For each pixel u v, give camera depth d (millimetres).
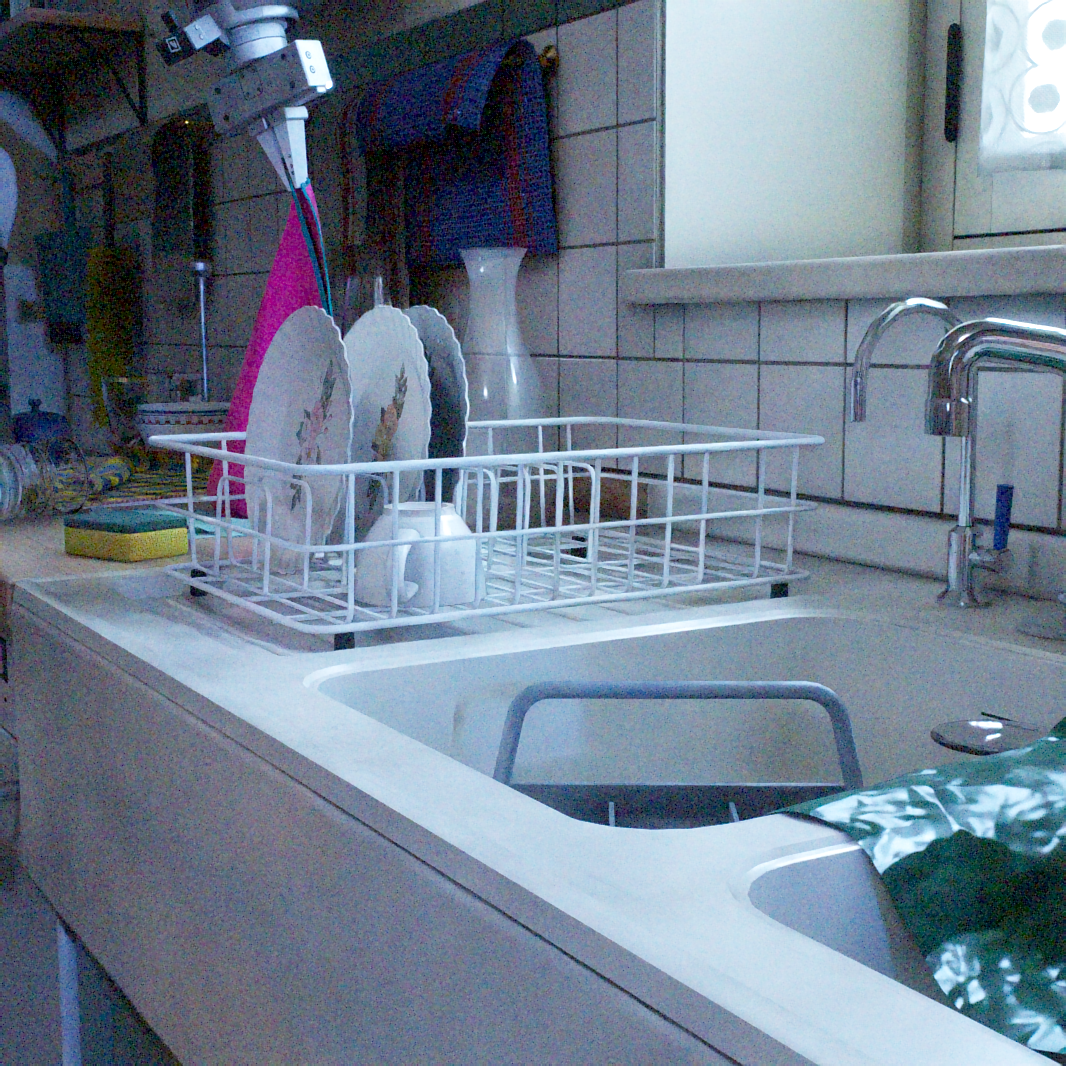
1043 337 821
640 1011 499
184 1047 922
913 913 608
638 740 1030
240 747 806
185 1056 921
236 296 2497
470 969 597
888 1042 441
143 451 2099
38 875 1219
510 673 980
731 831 621
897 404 1248
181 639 1007
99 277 2883
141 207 2560
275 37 1505
